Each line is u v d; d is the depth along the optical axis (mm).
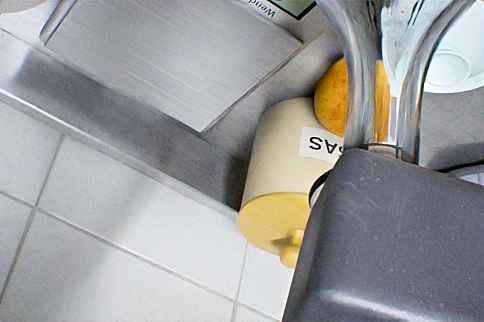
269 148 657
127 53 632
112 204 687
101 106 700
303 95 680
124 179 705
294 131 654
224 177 746
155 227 702
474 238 100
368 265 97
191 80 645
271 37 591
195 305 690
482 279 98
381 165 104
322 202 108
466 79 572
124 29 610
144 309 659
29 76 670
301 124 658
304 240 116
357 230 99
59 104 676
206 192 726
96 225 668
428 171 105
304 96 681
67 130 677
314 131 652
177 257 701
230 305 711
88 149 697
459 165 720
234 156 767
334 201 102
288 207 623
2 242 613
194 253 714
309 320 101
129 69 647
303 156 636
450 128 681
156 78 650
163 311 669
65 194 664
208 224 737
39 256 626
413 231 100
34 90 667
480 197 104
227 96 654
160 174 707
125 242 677
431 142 701
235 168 759
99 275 649
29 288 609
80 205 668
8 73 659
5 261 608
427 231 100
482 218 102
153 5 585
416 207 102
